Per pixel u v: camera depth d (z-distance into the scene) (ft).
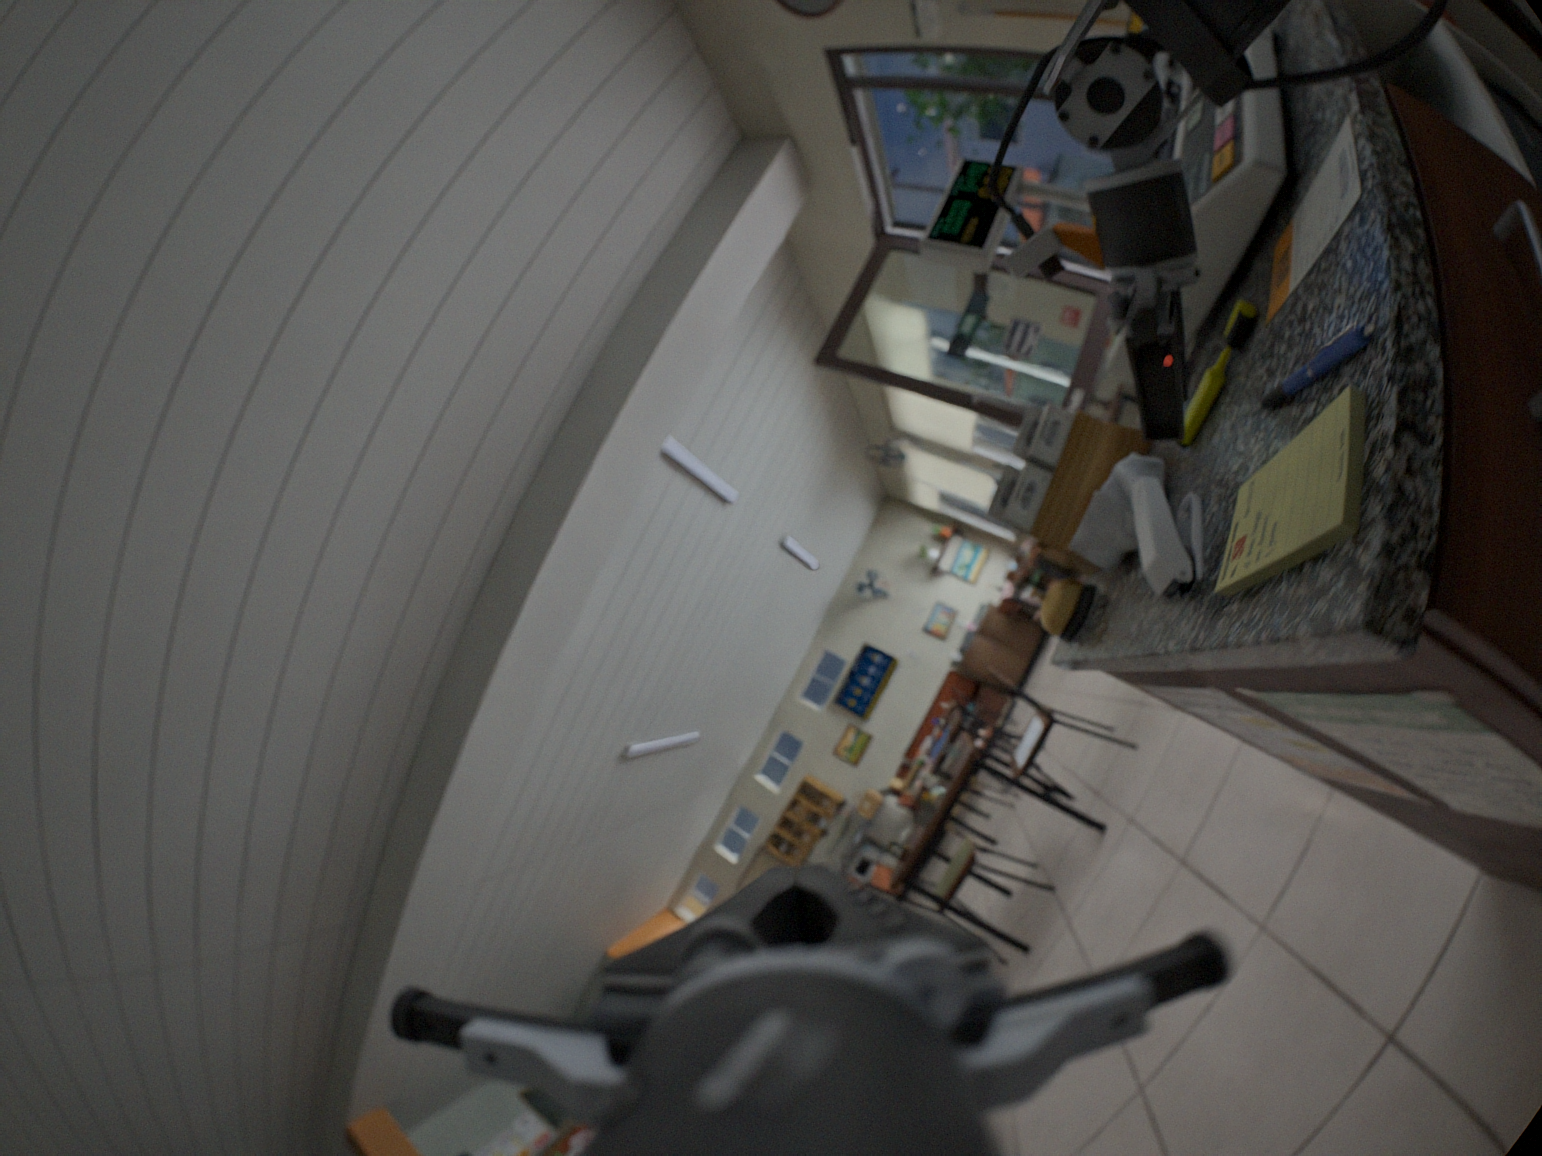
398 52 2.887
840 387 14.047
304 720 4.970
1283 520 0.560
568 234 5.433
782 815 21.259
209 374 3.019
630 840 15.290
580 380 6.678
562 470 6.538
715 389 9.330
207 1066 3.919
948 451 15.143
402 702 6.212
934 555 21.331
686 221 6.762
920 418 13.683
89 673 2.664
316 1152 6.468
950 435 13.691
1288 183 0.700
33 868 1.989
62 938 2.157
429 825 6.309
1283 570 0.556
